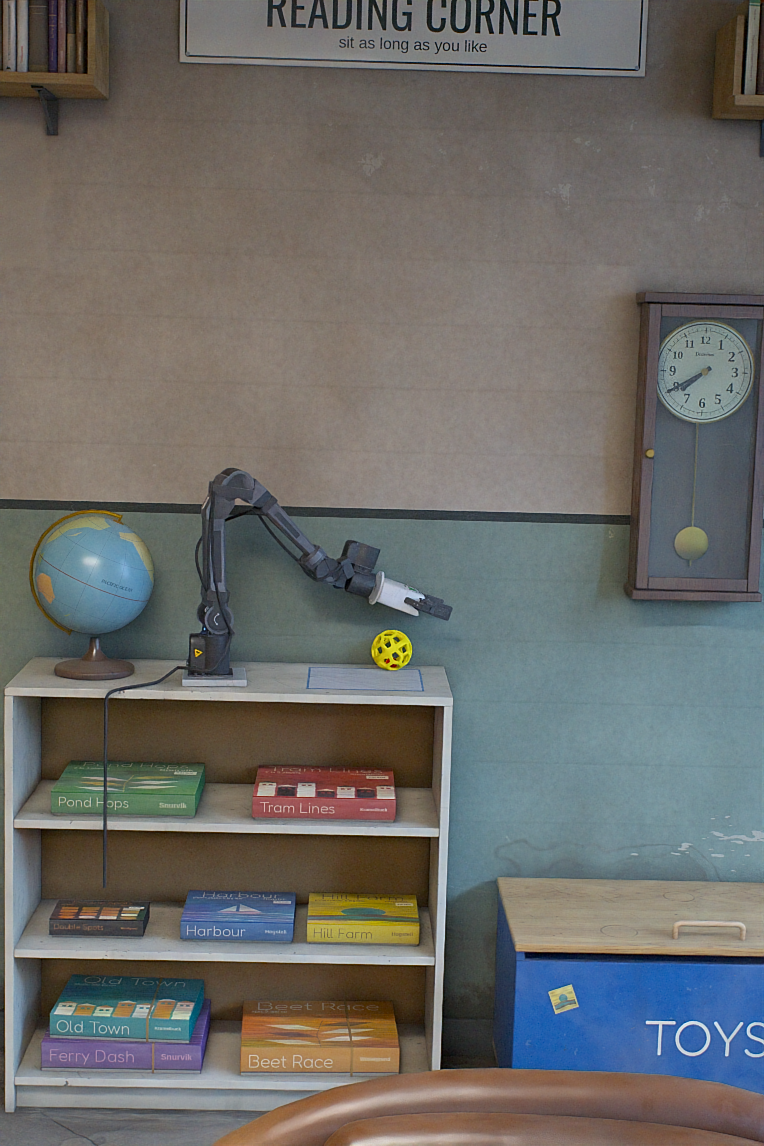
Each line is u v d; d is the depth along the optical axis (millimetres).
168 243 3724
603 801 3916
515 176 3718
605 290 3755
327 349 3762
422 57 3673
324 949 3639
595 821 3922
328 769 3816
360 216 3723
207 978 3944
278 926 3657
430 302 3752
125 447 3783
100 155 3695
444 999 3975
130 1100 3668
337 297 3747
